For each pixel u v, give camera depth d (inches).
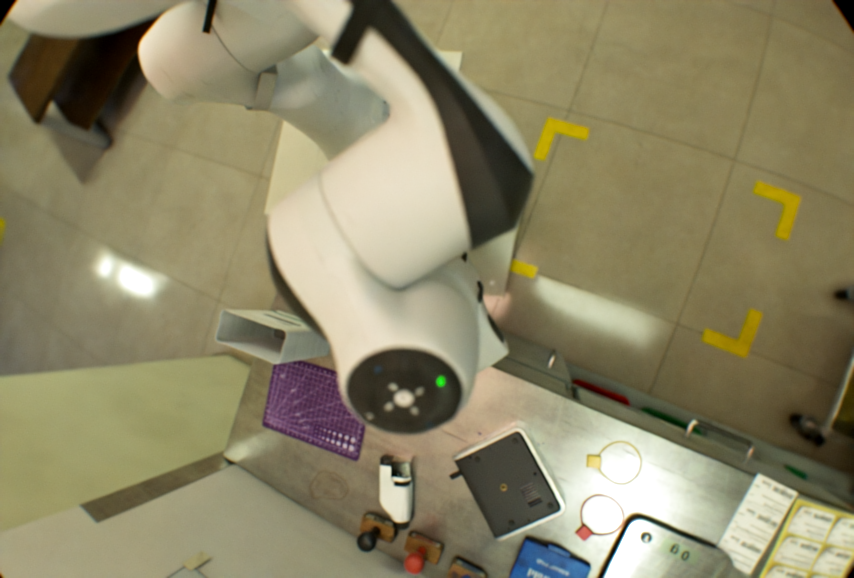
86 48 83.75
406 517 27.63
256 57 17.90
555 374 34.26
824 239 50.66
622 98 58.81
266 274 74.31
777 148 52.69
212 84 18.66
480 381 27.75
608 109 59.33
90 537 20.51
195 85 18.42
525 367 33.02
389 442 29.35
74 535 20.08
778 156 52.64
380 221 9.47
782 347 51.88
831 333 50.03
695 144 55.86
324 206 9.79
